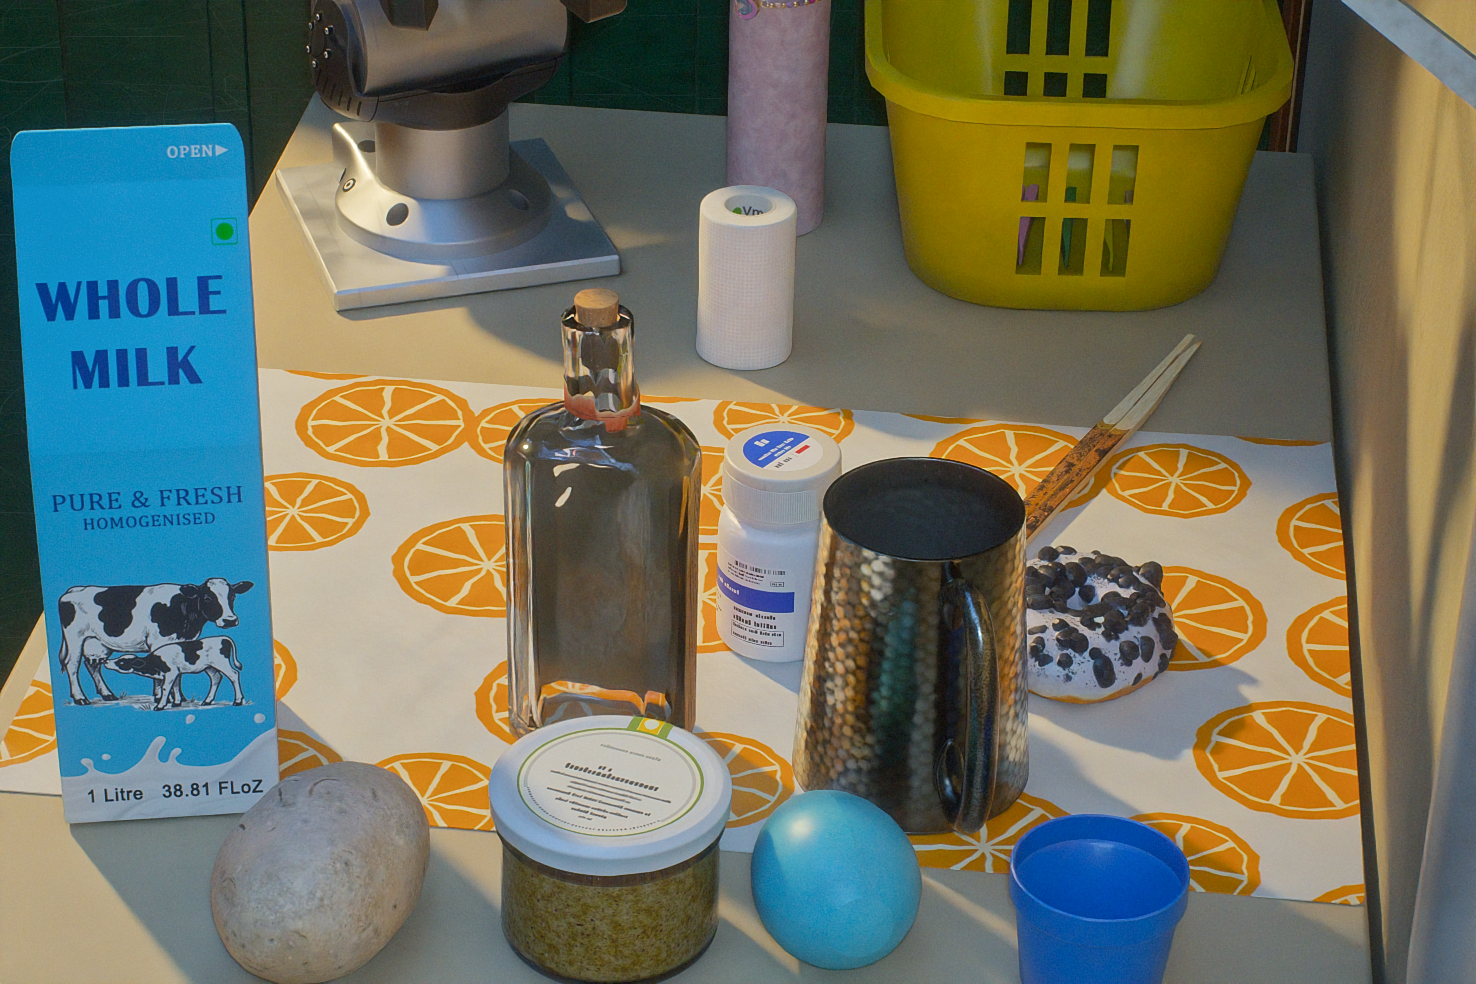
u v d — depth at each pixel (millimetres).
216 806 1303
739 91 1699
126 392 1218
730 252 1581
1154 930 1190
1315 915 1269
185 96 2050
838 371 1614
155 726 1281
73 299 1211
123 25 2025
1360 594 1446
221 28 2025
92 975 1226
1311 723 1373
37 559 2186
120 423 1219
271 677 1277
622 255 1711
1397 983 1210
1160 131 1600
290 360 1613
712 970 1235
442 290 1665
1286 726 1371
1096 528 1497
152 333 1215
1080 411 1586
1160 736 1363
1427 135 1317
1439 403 1208
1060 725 1368
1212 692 1390
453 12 1639
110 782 1291
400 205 1686
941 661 1271
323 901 1185
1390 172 1459
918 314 1664
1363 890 1281
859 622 1272
